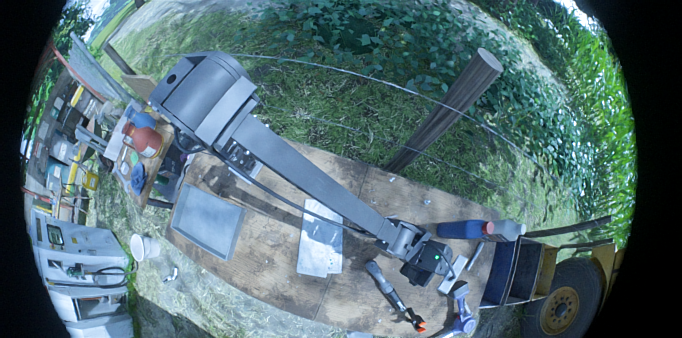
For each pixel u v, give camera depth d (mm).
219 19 2221
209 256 556
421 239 327
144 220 1336
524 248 933
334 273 557
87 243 604
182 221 589
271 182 655
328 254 576
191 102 125
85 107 1338
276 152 190
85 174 1131
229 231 589
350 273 557
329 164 679
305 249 579
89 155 1104
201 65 132
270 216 616
